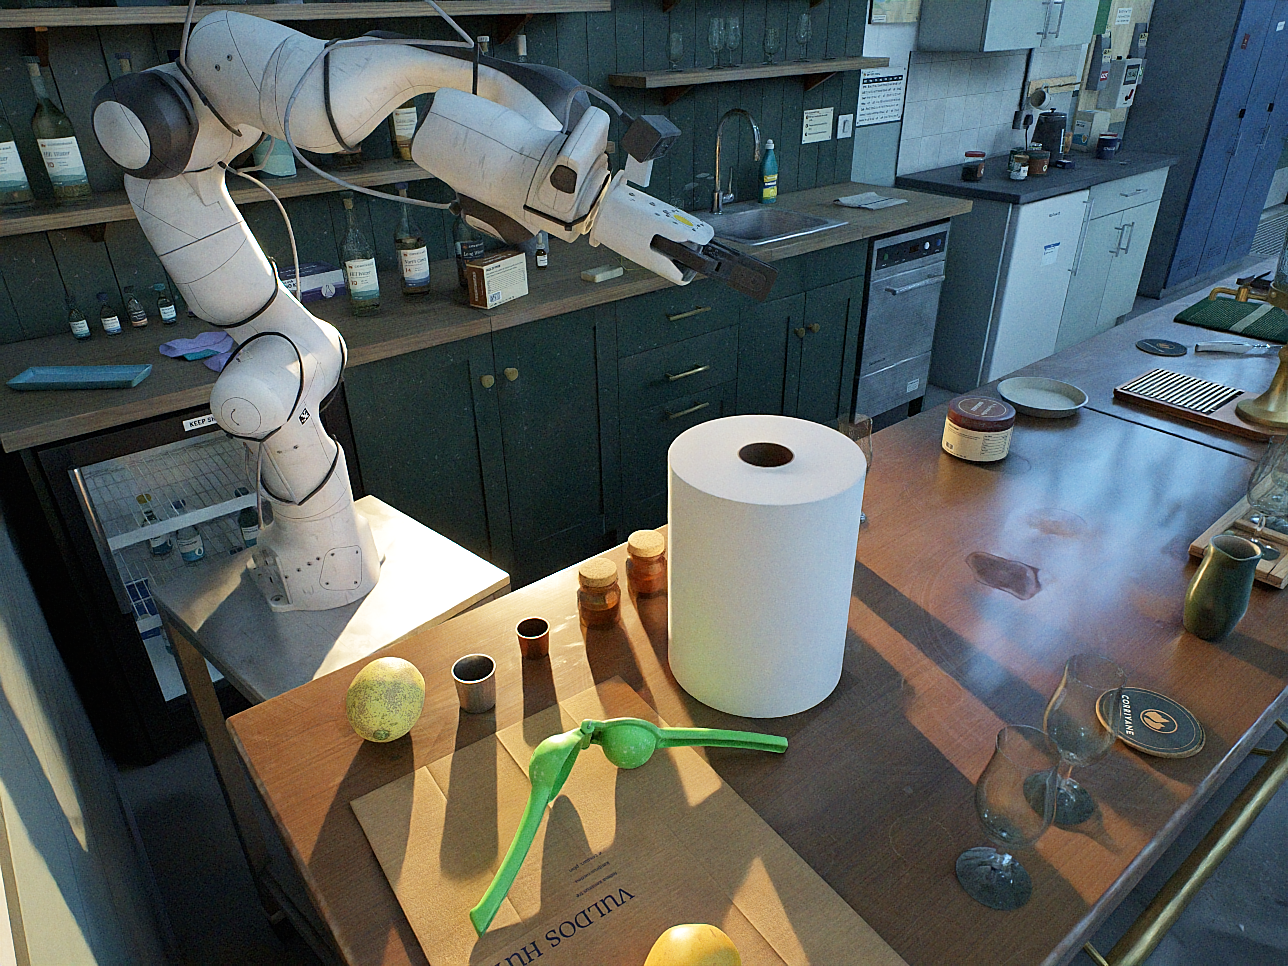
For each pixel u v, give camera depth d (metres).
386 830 0.773
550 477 2.543
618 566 1.137
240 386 1.036
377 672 0.857
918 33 3.616
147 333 2.100
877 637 1.000
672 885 0.719
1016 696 0.912
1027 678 0.935
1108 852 0.744
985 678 0.936
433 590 1.293
